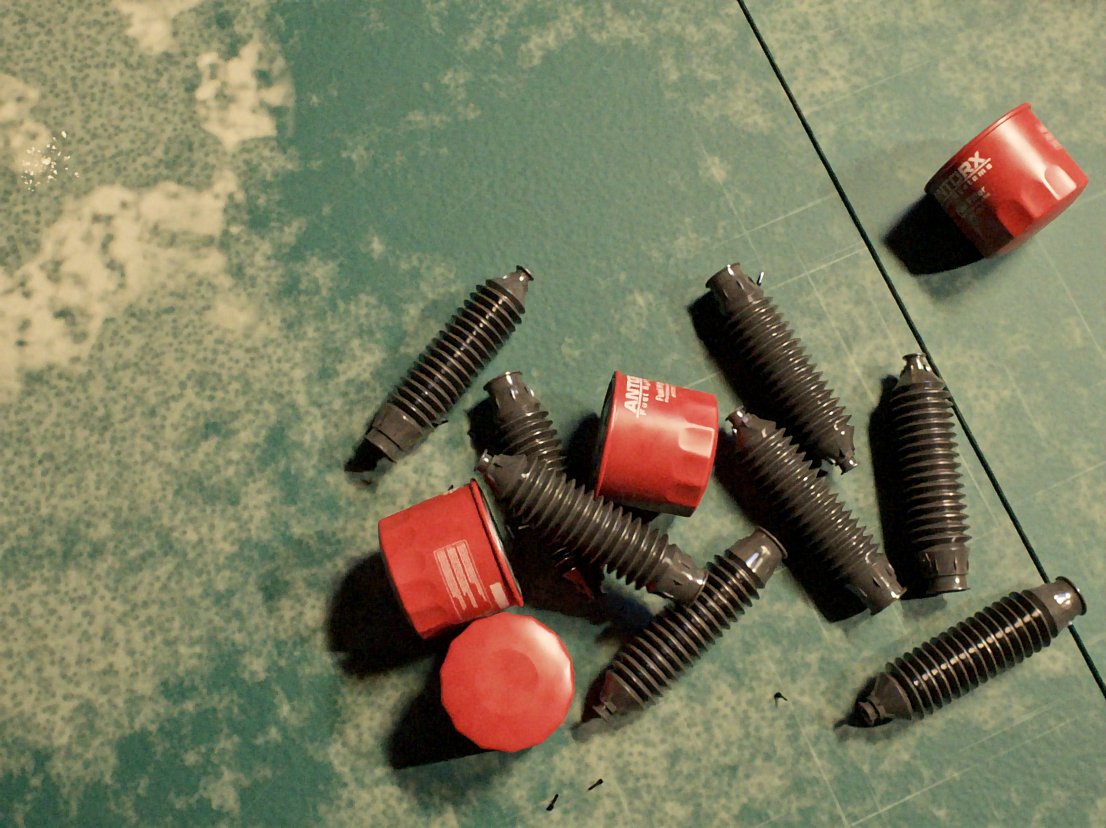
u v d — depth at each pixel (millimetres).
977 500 942
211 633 914
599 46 1030
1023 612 878
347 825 883
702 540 933
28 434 948
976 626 885
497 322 927
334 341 968
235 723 899
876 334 973
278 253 985
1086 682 911
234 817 884
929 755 898
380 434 911
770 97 1020
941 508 896
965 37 1034
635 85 1022
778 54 1029
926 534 901
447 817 885
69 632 914
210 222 990
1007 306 979
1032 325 975
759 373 932
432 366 921
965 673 866
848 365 967
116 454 945
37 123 1009
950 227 994
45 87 1017
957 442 953
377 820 884
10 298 974
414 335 969
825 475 946
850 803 890
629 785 891
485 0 1039
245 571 925
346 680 907
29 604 918
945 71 1027
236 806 886
